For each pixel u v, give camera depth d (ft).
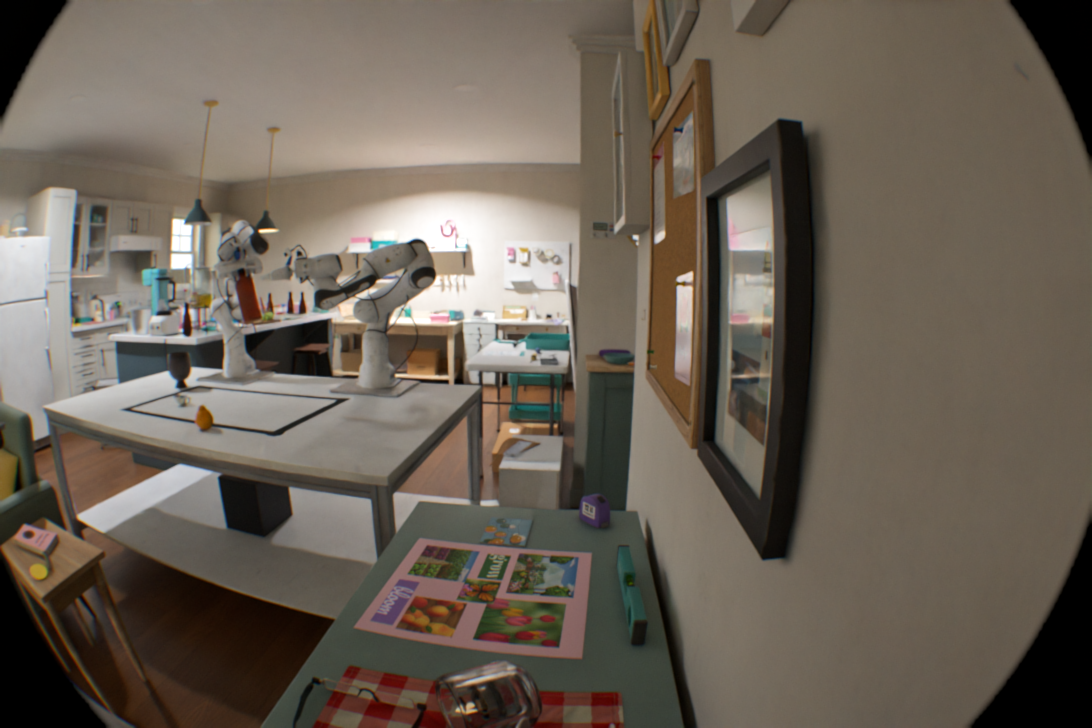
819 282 1.049
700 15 1.936
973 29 0.379
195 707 3.495
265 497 6.472
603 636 2.168
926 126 0.584
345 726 1.455
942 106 0.527
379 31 8.378
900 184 0.691
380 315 7.525
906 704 0.467
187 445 4.610
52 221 9.645
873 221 0.797
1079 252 0.275
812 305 1.088
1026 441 0.383
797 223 1.028
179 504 6.819
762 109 1.344
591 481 8.611
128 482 8.785
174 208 18.278
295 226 22.285
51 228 9.649
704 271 1.797
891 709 0.502
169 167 16.661
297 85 10.698
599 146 9.252
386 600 2.387
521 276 21.803
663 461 3.032
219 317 7.798
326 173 21.720
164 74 8.144
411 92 12.090
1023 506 0.364
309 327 16.026
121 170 14.417
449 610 2.353
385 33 8.497
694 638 1.862
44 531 3.131
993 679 0.268
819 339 1.049
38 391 8.956
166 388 6.963
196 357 9.510
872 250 0.808
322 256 6.539
